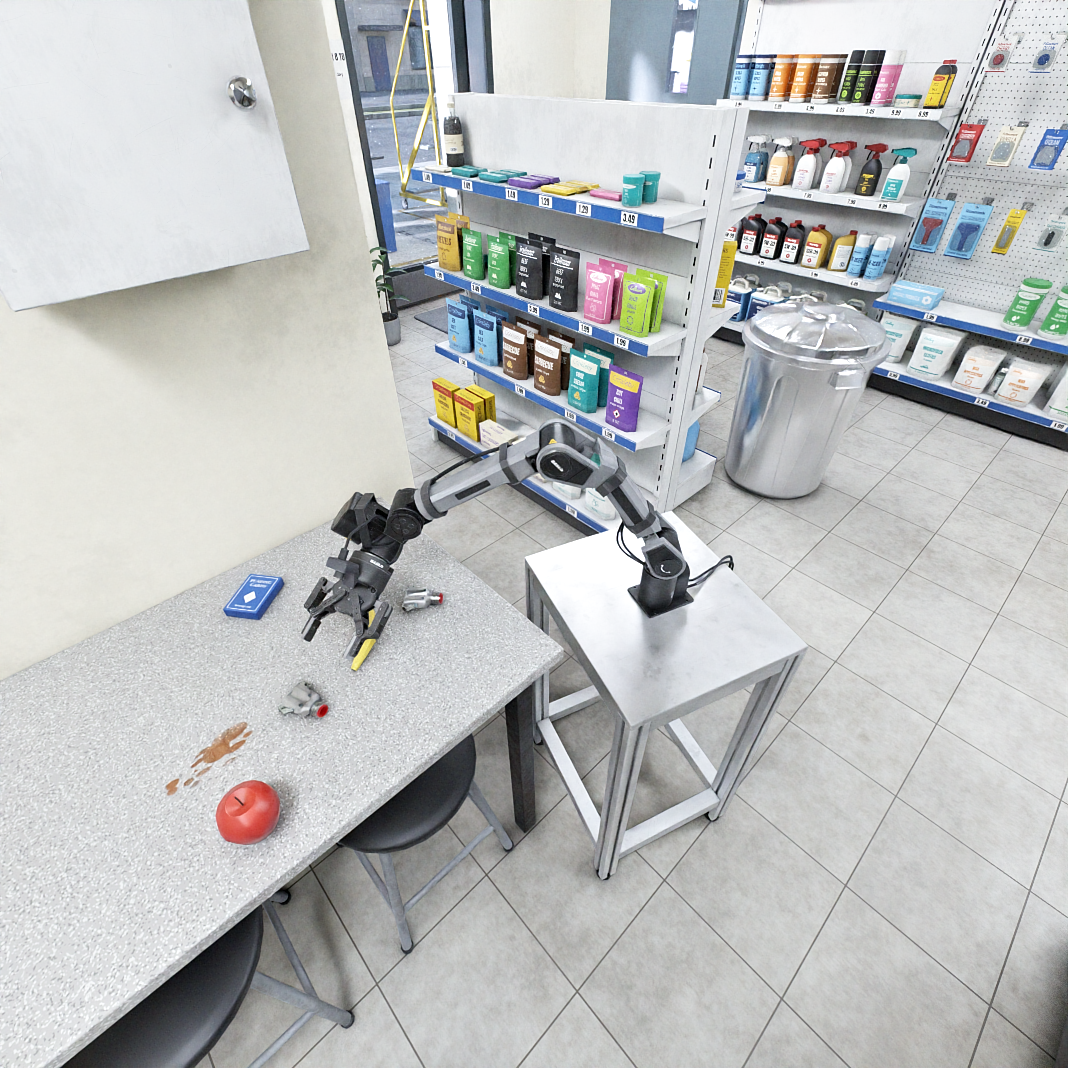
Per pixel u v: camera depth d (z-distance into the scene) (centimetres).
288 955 110.8
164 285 82.8
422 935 125.6
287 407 104.8
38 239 60.8
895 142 291.6
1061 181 254.8
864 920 126.8
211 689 89.6
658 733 162.1
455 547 223.9
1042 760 154.8
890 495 247.0
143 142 62.9
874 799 147.3
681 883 132.9
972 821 142.8
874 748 158.0
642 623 100.9
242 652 95.1
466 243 214.8
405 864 136.6
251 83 64.9
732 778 126.3
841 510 239.3
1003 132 250.3
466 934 125.6
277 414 104.1
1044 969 119.7
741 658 94.9
